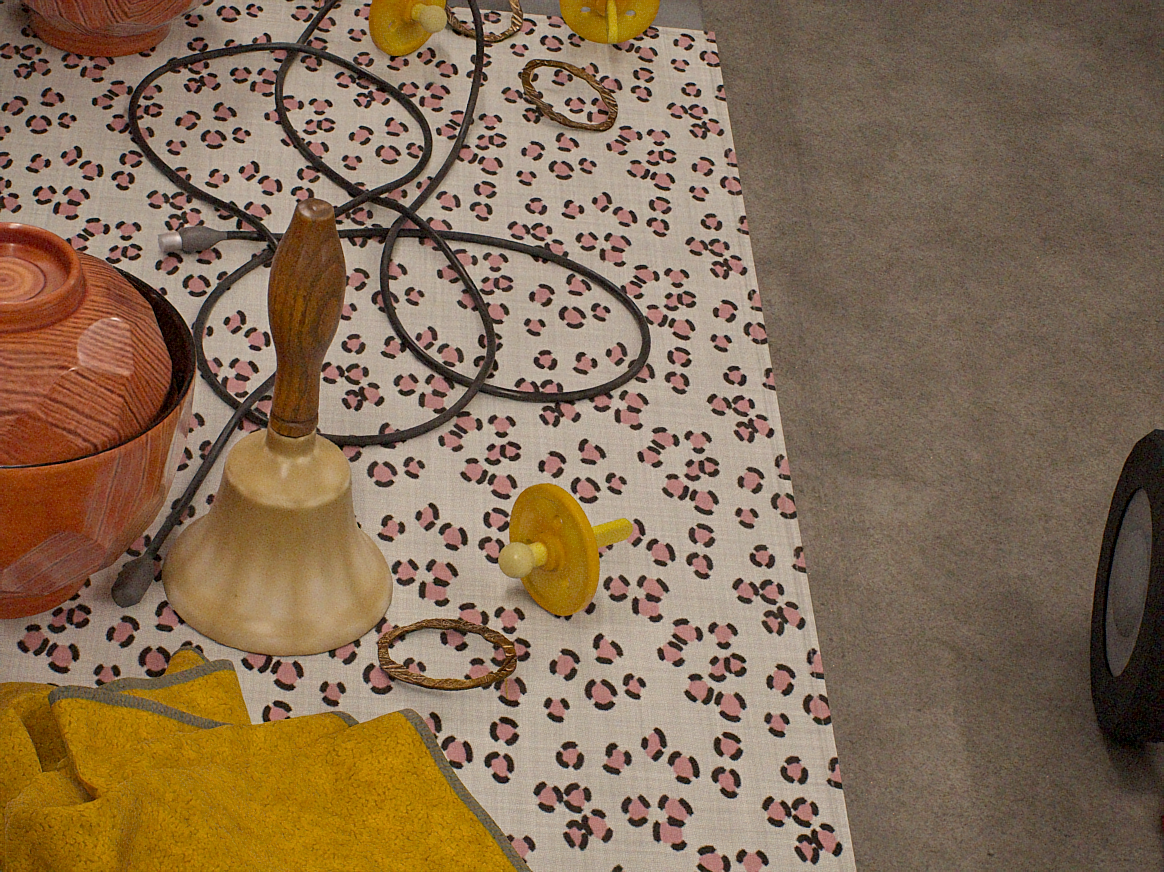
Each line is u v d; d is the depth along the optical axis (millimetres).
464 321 1187
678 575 1071
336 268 949
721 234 1269
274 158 1269
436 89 1338
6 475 921
